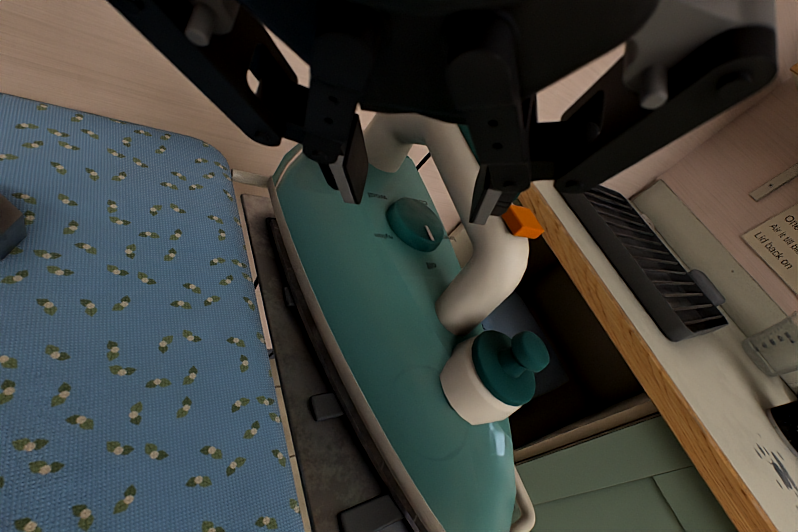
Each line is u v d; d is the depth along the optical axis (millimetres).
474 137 96
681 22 70
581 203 714
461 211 205
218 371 203
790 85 886
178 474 169
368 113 559
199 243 242
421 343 207
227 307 227
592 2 63
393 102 98
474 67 71
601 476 615
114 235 215
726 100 76
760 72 69
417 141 246
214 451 181
